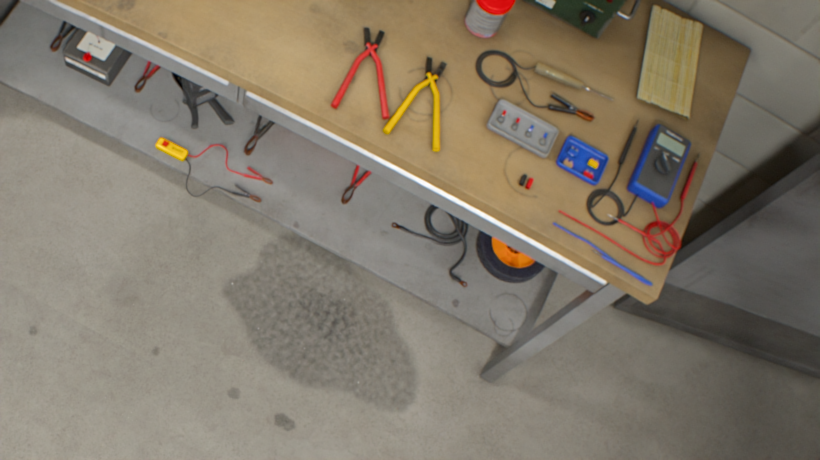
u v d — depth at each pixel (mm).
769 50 1616
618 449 2369
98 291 2465
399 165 1602
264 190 2314
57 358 2425
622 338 2437
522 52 1626
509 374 2415
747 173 1965
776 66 1640
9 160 2552
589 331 2441
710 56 1630
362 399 2400
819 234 1731
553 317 1923
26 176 2540
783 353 2326
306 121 1656
